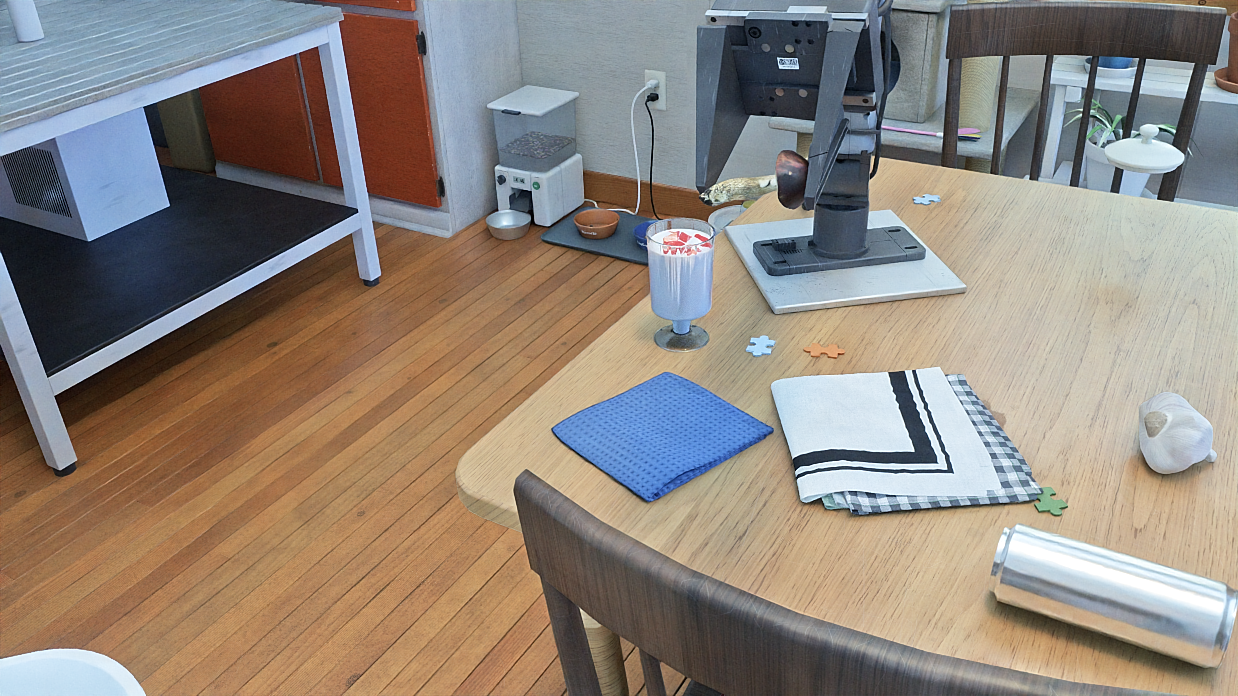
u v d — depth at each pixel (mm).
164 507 2087
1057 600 709
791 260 1195
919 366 1029
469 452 934
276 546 1977
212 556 1957
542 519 670
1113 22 1707
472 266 2970
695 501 864
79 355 2149
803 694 585
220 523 2038
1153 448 861
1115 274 1179
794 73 647
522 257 3009
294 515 2051
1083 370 1012
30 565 1954
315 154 3301
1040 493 850
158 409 2394
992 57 2162
